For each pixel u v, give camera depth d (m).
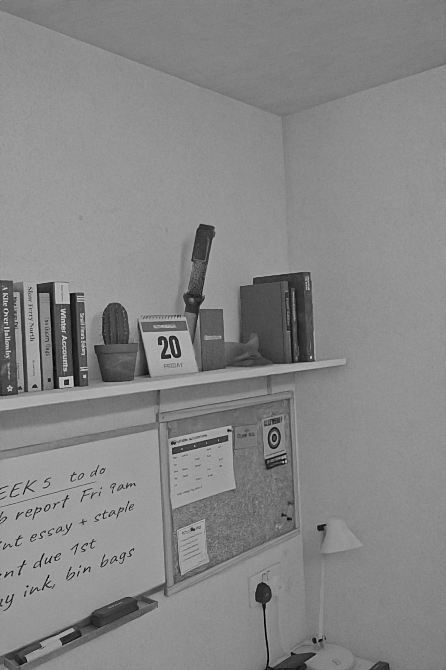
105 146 1.443
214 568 1.636
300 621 1.940
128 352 1.268
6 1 1.226
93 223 1.409
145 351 1.363
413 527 1.720
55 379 1.164
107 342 1.280
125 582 1.426
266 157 1.901
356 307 1.815
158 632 1.506
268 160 1.908
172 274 1.587
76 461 1.340
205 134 1.700
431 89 1.651
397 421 1.742
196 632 1.602
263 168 1.888
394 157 1.725
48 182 1.326
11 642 1.213
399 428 1.738
